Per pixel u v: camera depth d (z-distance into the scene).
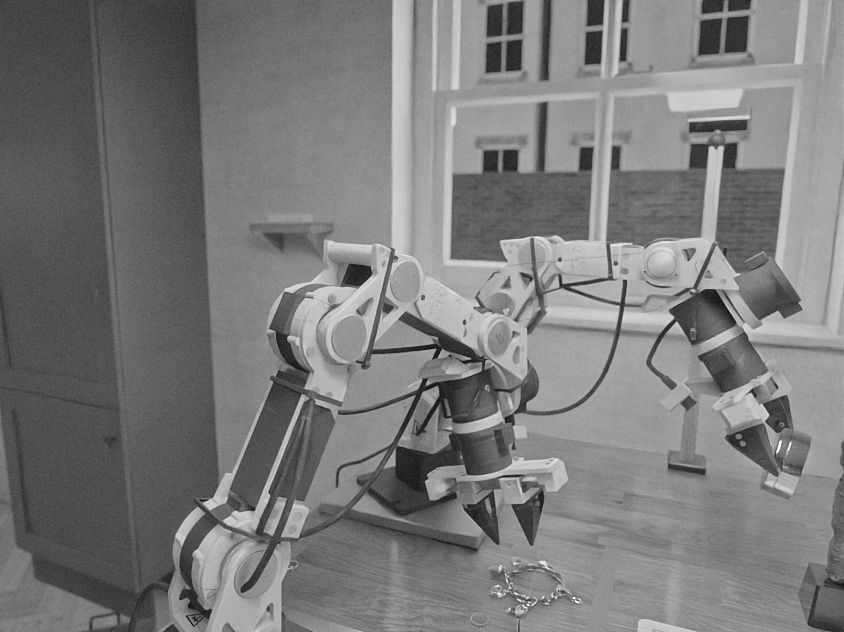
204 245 1.992
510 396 0.679
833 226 1.389
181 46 1.832
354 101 1.696
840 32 1.326
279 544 0.482
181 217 1.890
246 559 0.448
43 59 1.656
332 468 1.932
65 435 1.877
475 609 0.641
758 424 0.609
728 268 0.687
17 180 1.782
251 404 2.032
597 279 0.769
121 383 1.735
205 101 1.914
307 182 1.802
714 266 0.628
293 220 1.732
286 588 0.674
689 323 0.664
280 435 0.482
